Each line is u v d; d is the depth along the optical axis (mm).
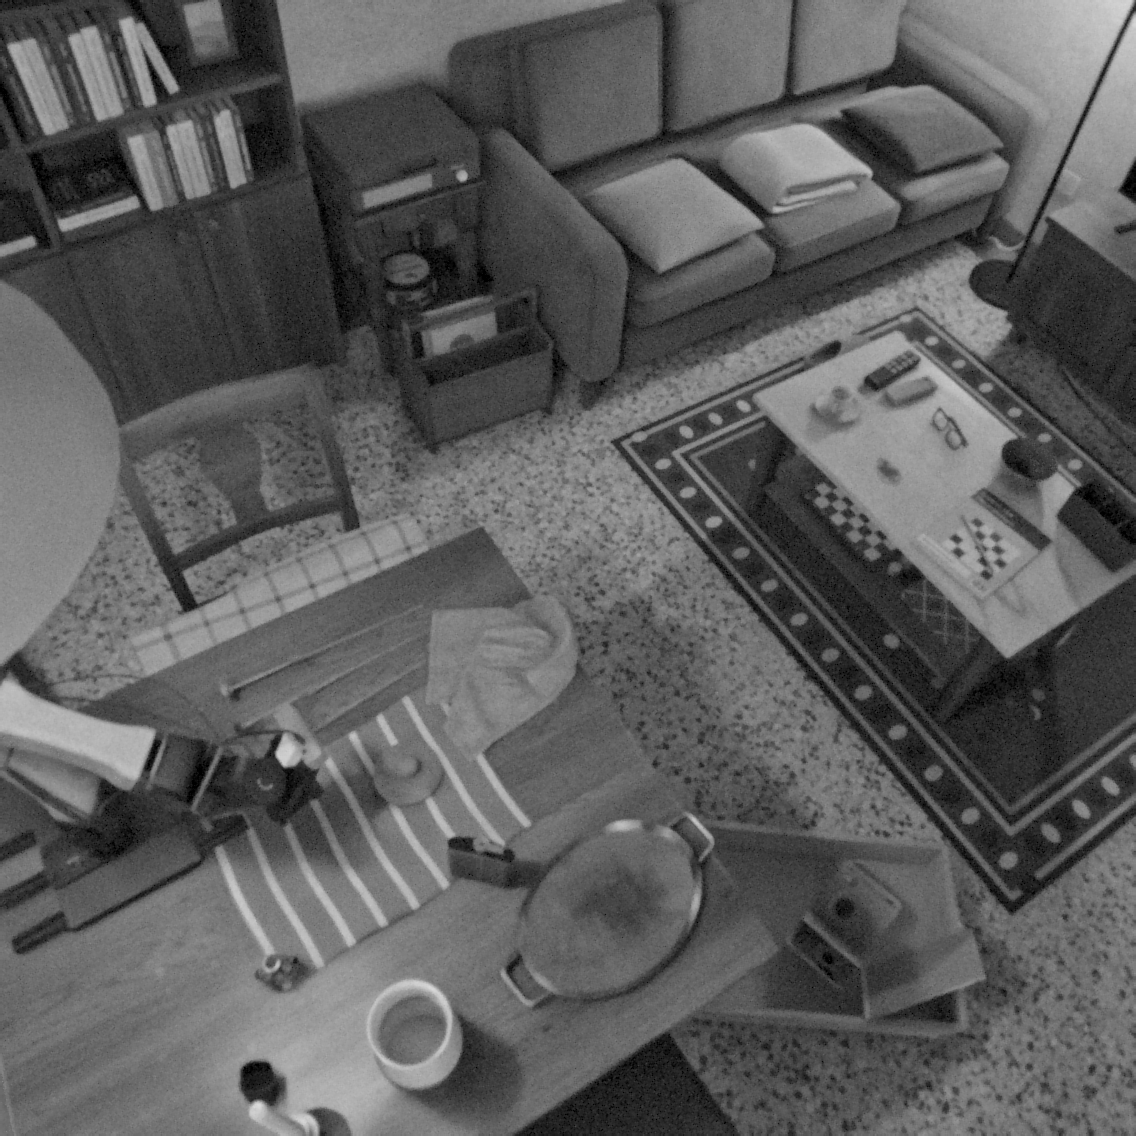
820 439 2460
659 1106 1552
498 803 1529
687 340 3066
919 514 2333
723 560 2775
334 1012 1342
